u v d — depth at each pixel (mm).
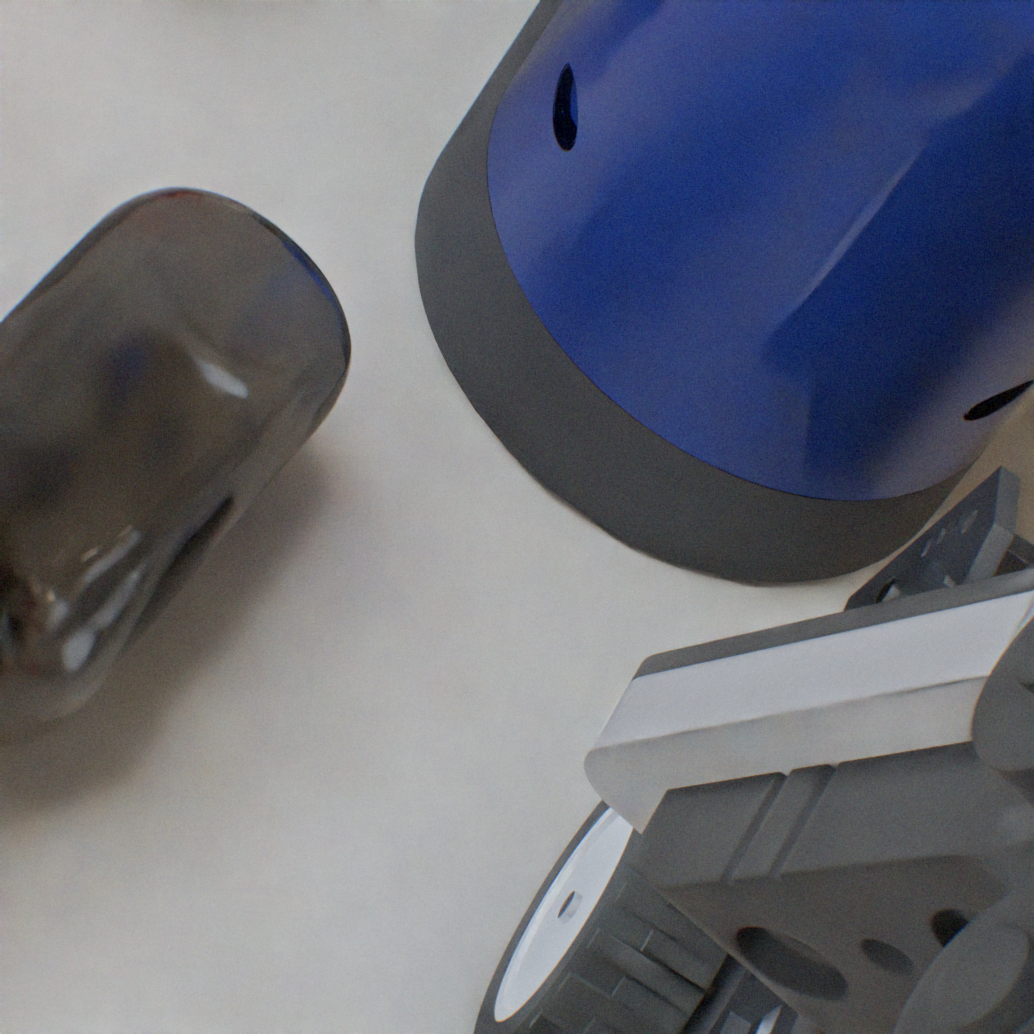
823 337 396
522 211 419
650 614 436
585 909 379
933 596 148
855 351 397
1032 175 366
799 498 425
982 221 374
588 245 408
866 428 411
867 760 151
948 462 427
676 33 386
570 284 414
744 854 154
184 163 440
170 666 405
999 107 359
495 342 429
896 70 361
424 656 420
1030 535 468
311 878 400
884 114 366
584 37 409
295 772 405
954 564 382
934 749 147
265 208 442
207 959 390
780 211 383
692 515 430
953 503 465
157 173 437
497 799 415
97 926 386
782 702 153
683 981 365
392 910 402
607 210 403
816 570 444
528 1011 368
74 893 387
